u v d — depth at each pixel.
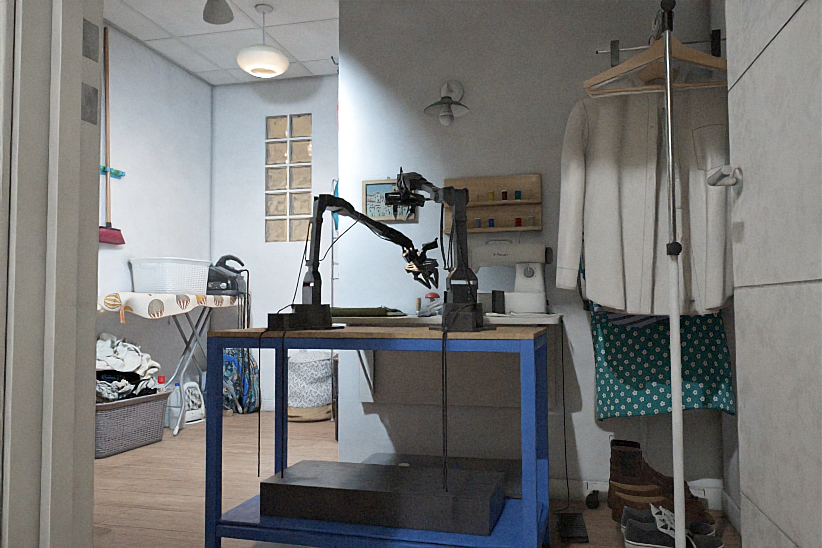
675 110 1.892
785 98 1.011
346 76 2.968
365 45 2.953
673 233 1.693
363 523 1.906
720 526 2.316
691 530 1.849
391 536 1.813
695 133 1.888
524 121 2.763
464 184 2.801
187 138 4.817
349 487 1.940
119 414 3.485
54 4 0.610
